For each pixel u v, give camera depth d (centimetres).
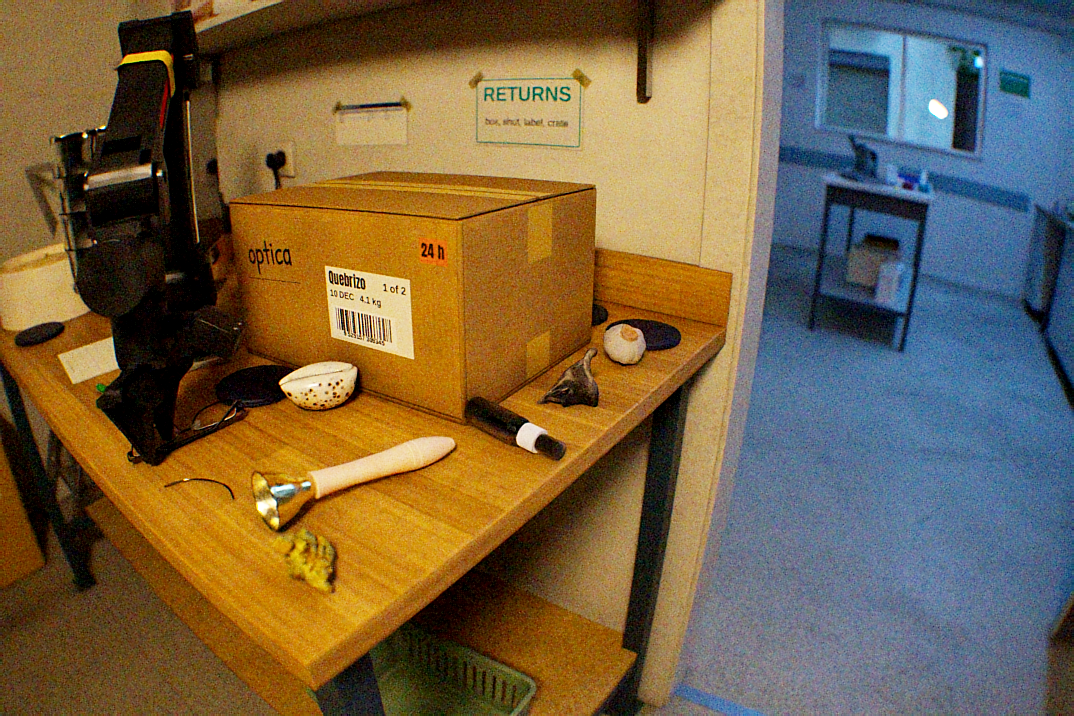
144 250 43.1
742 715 121.0
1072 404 258.2
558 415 64.6
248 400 64.6
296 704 99.7
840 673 128.9
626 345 74.0
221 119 146.4
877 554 168.8
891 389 276.7
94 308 41.2
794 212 555.6
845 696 122.1
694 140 84.2
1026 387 278.7
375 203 61.7
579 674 110.1
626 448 109.0
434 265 57.3
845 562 166.9
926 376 291.4
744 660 136.6
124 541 136.6
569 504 120.9
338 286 65.0
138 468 52.7
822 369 298.1
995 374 294.8
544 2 88.5
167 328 51.0
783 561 169.7
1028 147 401.0
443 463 56.0
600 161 93.7
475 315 59.4
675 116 84.5
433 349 60.9
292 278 68.8
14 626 125.4
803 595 155.9
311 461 55.6
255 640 38.3
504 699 104.5
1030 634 127.0
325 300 66.9
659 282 93.0
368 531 46.8
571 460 57.2
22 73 136.0
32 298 87.6
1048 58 357.8
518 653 115.1
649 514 102.0
